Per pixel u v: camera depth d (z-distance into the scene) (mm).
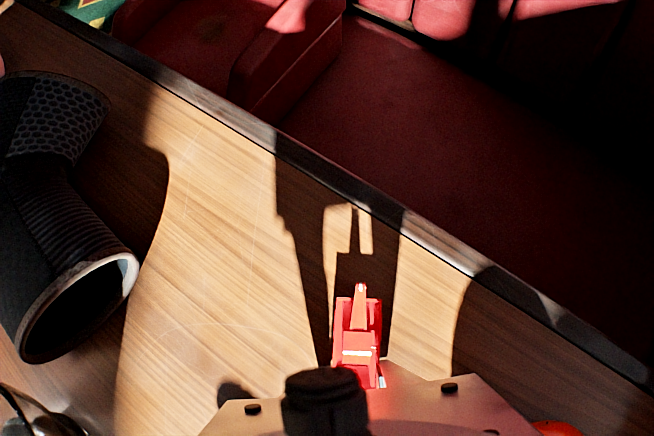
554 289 551
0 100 267
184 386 244
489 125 659
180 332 258
